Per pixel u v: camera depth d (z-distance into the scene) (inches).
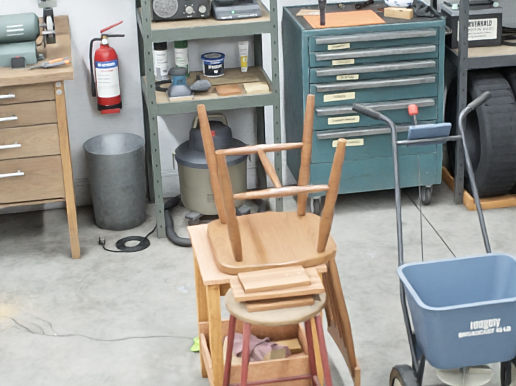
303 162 155.19
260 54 220.01
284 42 218.60
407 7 210.99
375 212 218.52
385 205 221.41
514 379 152.12
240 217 157.40
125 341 176.59
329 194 141.37
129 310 185.83
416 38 205.74
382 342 173.69
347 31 202.83
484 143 209.58
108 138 218.20
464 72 210.15
